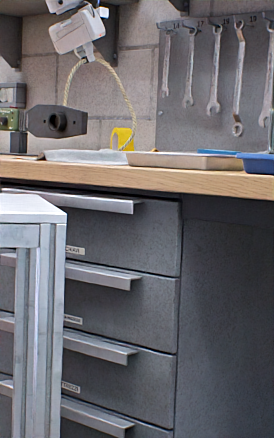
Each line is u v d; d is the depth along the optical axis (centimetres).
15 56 266.1
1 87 267.4
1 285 187.3
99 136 243.6
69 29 205.0
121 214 160.3
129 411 161.1
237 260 165.3
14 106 263.2
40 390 126.3
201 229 155.7
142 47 230.3
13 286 184.3
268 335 176.4
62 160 176.9
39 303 124.9
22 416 168.3
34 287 165.4
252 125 204.7
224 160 152.0
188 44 217.5
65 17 251.4
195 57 216.1
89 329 167.9
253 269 169.8
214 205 145.2
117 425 158.9
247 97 205.4
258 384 175.3
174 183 146.1
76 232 169.3
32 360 166.8
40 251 124.1
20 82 267.5
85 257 167.8
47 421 127.8
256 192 134.2
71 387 172.4
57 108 230.3
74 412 167.1
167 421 154.4
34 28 261.5
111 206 157.3
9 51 264.2
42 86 260.1
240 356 169.3
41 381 126.2
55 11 203.8
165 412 154.7
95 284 166.1
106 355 160.0
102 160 186.1
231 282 164.5
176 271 151.7
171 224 151.6
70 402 171.8
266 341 176.1
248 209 140.3
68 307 172.0
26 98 265.8
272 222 137.1
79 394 170.9
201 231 155.8
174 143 222.3
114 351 158.5
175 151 209.2
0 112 245.3
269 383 178.5
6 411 188.1
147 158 156.9
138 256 157.7
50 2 201.3
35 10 251.2
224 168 152.7
